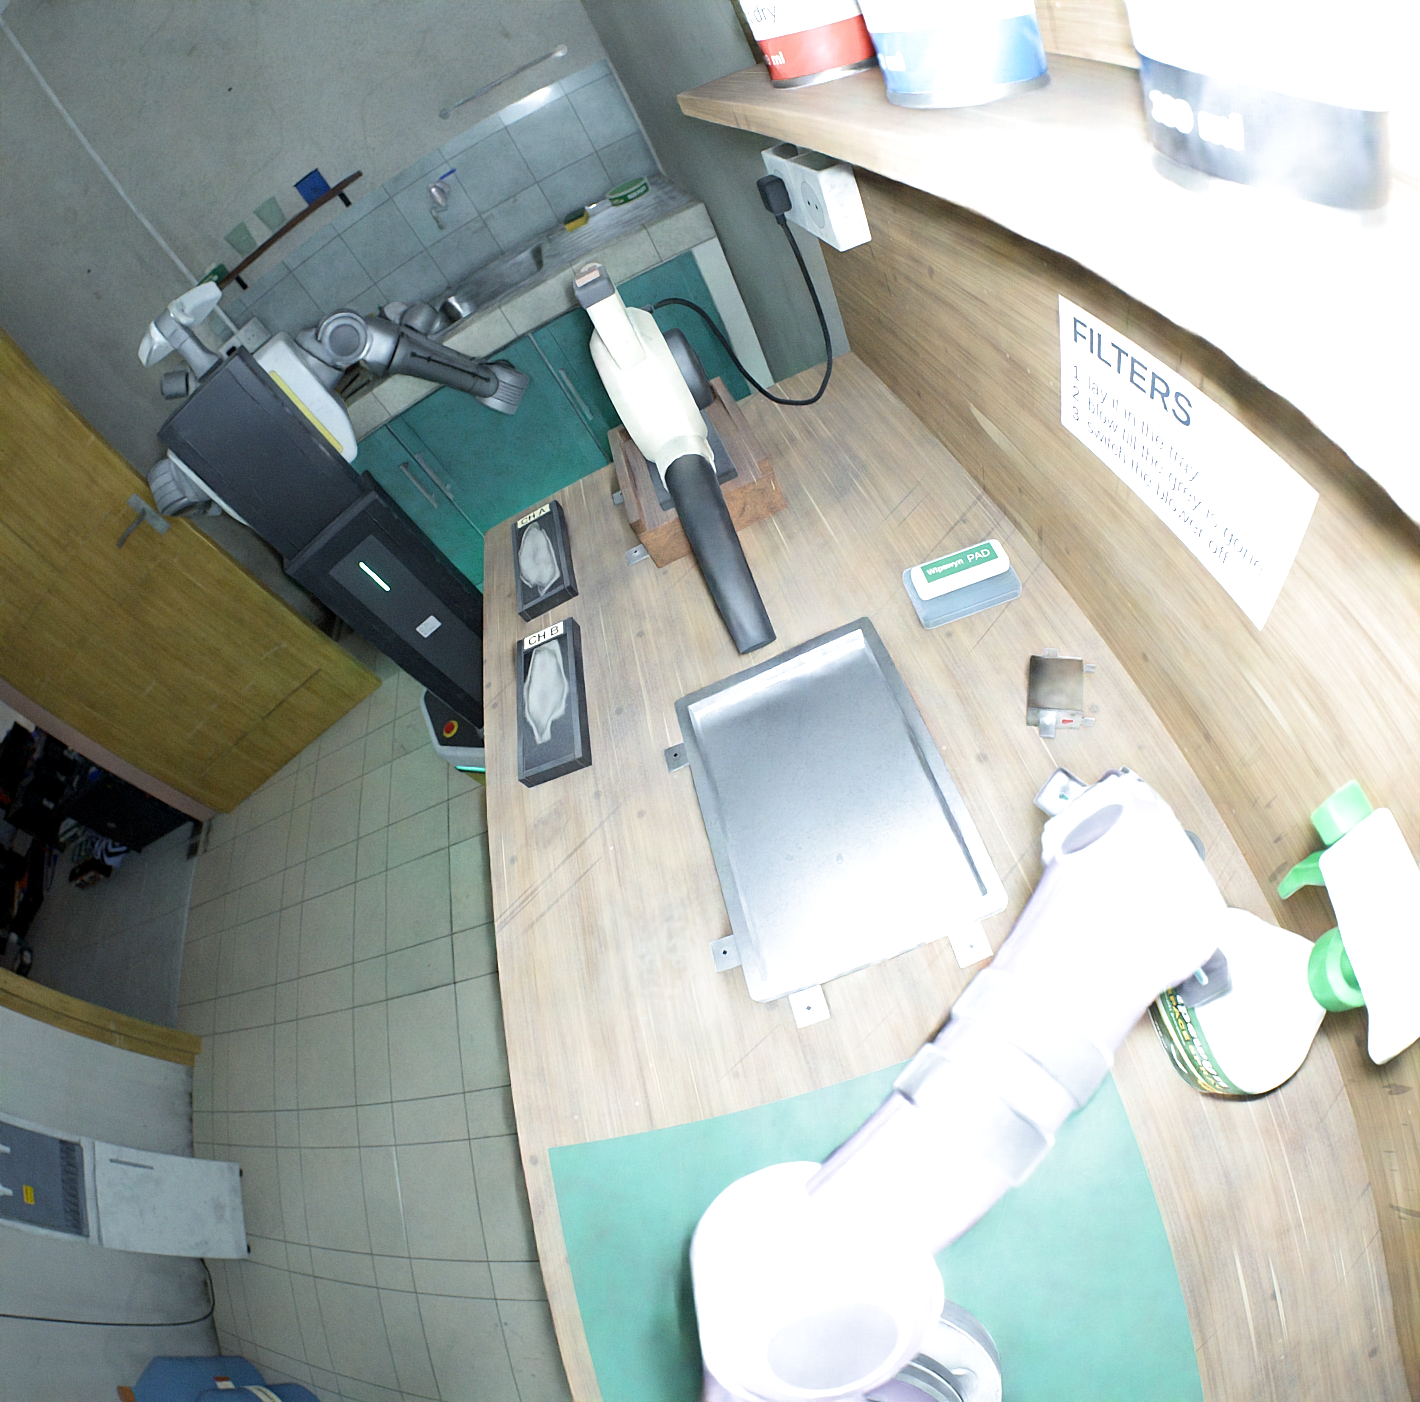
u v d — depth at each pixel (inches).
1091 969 5.37
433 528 75.64
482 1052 53.36
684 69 34.03
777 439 31.70
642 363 23.48
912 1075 5.64
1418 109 2.12
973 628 21.73
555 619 30.63
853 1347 3.61
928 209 16.79
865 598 24.28
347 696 88.06
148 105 41.88
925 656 21.92
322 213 61.87
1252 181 3.11
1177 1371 6.47
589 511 34.48
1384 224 2.61
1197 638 13.63
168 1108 57.08
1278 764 11.46
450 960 60.33
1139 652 17.12
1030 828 17.36
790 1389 3.50
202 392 32.70
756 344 67.52
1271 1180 8.84
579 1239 14.96
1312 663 9.39
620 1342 12.57
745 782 21.86
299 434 38.02
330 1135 52.91
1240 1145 9.94
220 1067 62.91
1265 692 11.34
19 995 43.63
